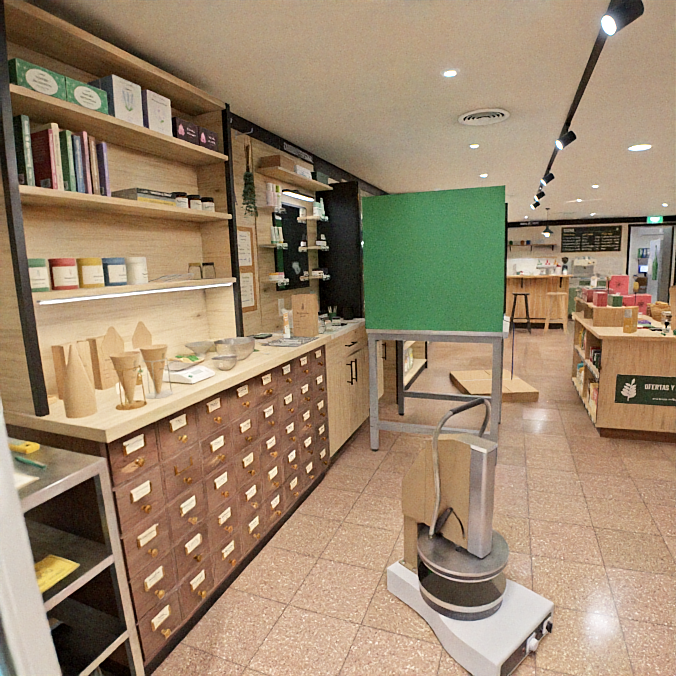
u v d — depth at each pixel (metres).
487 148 3.428
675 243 9.164
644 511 2.238
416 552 1.730
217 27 1.541
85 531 1.271
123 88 1.512
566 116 2.648
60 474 0.975
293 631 1.589
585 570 1.833
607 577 1.779
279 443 2.141
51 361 1.487
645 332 3.109
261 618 1.655
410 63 1.902
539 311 8.347
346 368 3.085
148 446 1.346
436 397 3.743
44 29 1.242
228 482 1.750
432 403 4.193
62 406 1.360
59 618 1.159
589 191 5.709
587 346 3.768
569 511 2.289
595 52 1.744
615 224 9.509
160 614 1.392
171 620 1.445
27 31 1.242
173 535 1.455
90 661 1.022
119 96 1.499
